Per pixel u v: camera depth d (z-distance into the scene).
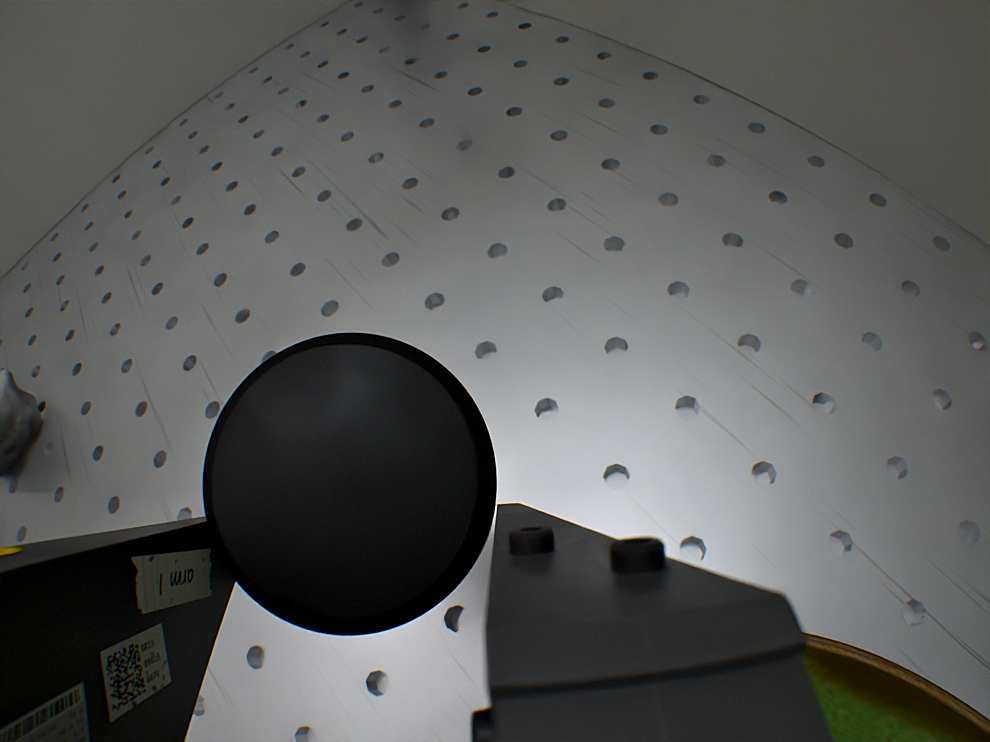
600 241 0.338
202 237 0.428
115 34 0.448
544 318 0.320
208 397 0.346
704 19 0.349
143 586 0.086
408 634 0.254
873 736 0.163
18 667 0.055
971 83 0.231
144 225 0.463
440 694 0.237
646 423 0.279
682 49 0.389
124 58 0.470
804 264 0.302
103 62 0.457
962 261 0.280
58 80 0.438
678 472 0.264
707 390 0.280
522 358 0.311
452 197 0.382
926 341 0.264
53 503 0.336
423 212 0.380
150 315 0.399
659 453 0.271
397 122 0.440
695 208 0.336
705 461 0.264
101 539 0.084
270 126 0.487
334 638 0.259
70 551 0.071
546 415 0.306
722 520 0.249
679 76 0.402
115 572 0.079
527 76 0.436
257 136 0.491
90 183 0.530
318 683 0.249
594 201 0.354
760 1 0.300
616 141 0.377
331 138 0.450
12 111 0.427
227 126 0.511
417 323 0.337
